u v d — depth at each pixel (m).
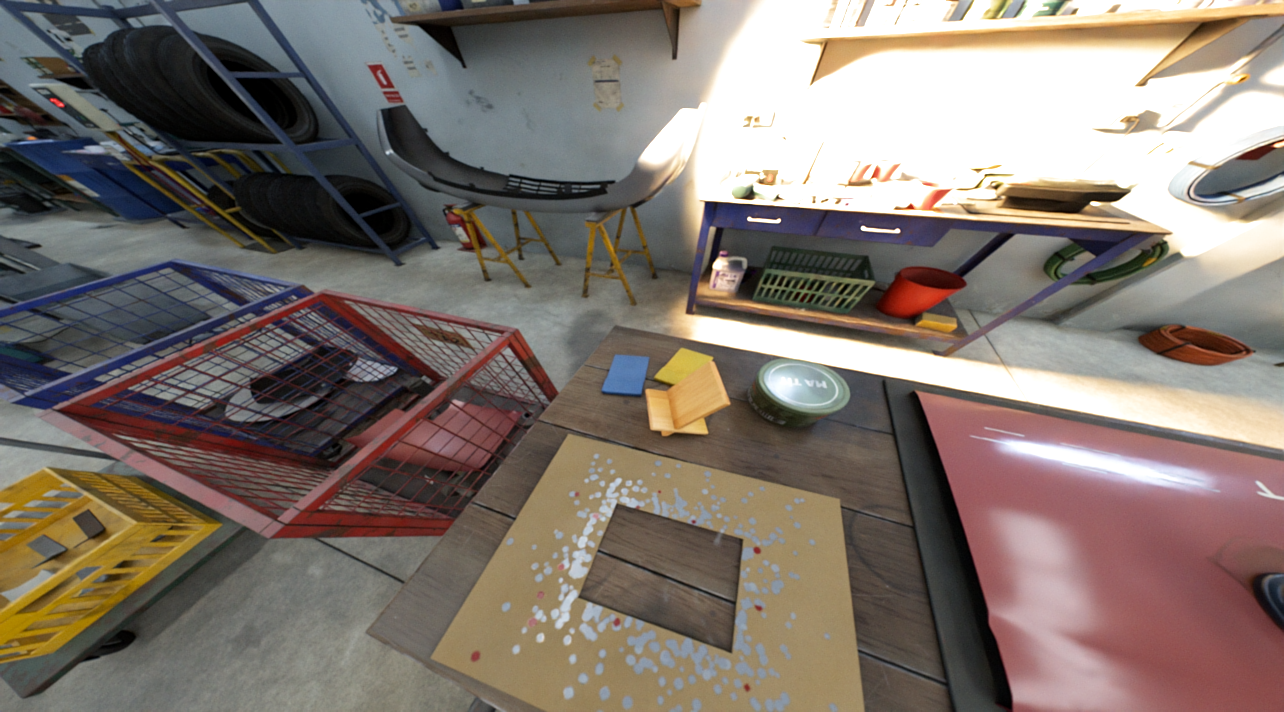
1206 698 0.226
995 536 0.303
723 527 0.334
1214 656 0.239
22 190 4.257
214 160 2.682
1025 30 1.006
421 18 1.318
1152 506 0.321
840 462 0.391
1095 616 0.258
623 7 1.183
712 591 0.295
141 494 0.932
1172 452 0.369
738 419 0.443
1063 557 0.289
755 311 1.739
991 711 0.233
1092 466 0.356
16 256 1.724
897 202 1.099
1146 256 1.382
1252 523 0.308
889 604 0.285
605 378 0.509
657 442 0.417
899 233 1.153
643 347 0.566
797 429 0.429
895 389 0.473
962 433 0.392
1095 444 0.378
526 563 0.312
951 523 0.331
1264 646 0.243
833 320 1.625
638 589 0.297
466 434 1.113
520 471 0.390
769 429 0.430
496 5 1.246
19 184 3.779
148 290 1.636
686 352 0.551
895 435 0.415
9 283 1.660
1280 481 0.340
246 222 2.708
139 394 1.099
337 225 2.211
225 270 0.999
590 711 0.238
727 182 1.449
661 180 1.282
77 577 0.826
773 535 0.327
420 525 0.656
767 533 0.329
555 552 0.319
